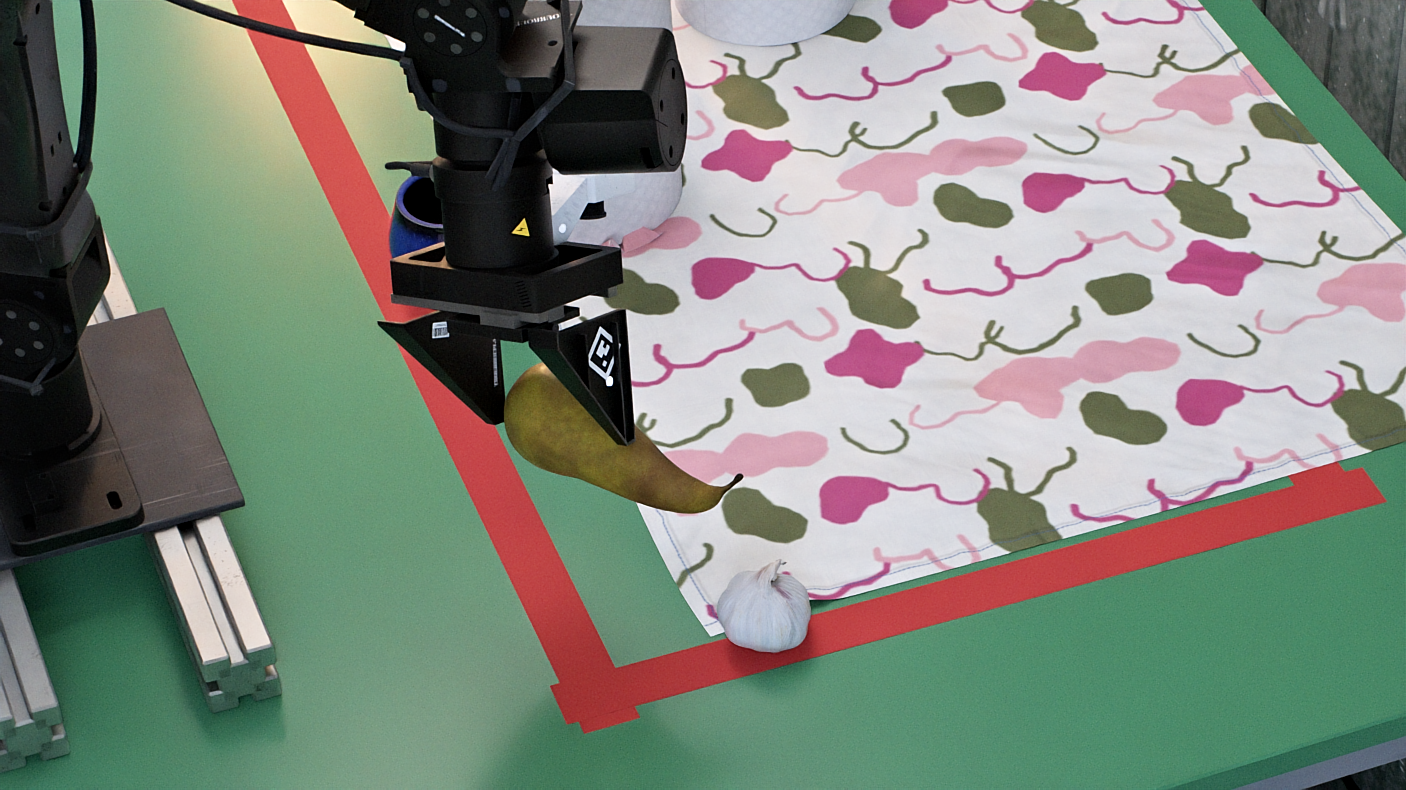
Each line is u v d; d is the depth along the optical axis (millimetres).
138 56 2403
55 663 1987
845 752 1925
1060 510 2059
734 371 2154
